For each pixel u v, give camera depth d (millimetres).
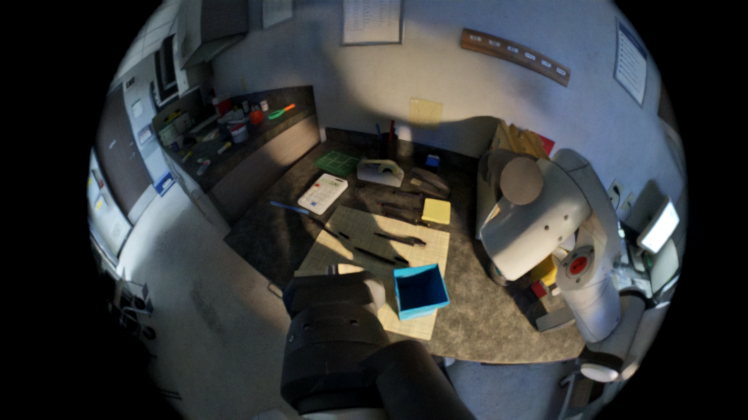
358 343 91
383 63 541
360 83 620
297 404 53
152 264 749
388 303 353
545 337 253
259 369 588
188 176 395
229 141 528
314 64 606
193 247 1072
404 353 72
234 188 482
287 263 402
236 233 445
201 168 384
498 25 316
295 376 61
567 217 97
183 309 649
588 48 181
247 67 676
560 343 225
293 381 58
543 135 484
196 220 1293
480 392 560
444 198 579
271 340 749
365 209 539
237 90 813
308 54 577
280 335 786
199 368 379
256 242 433
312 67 618
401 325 319
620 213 420
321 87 677
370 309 155
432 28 404
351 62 568
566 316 198
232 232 445
